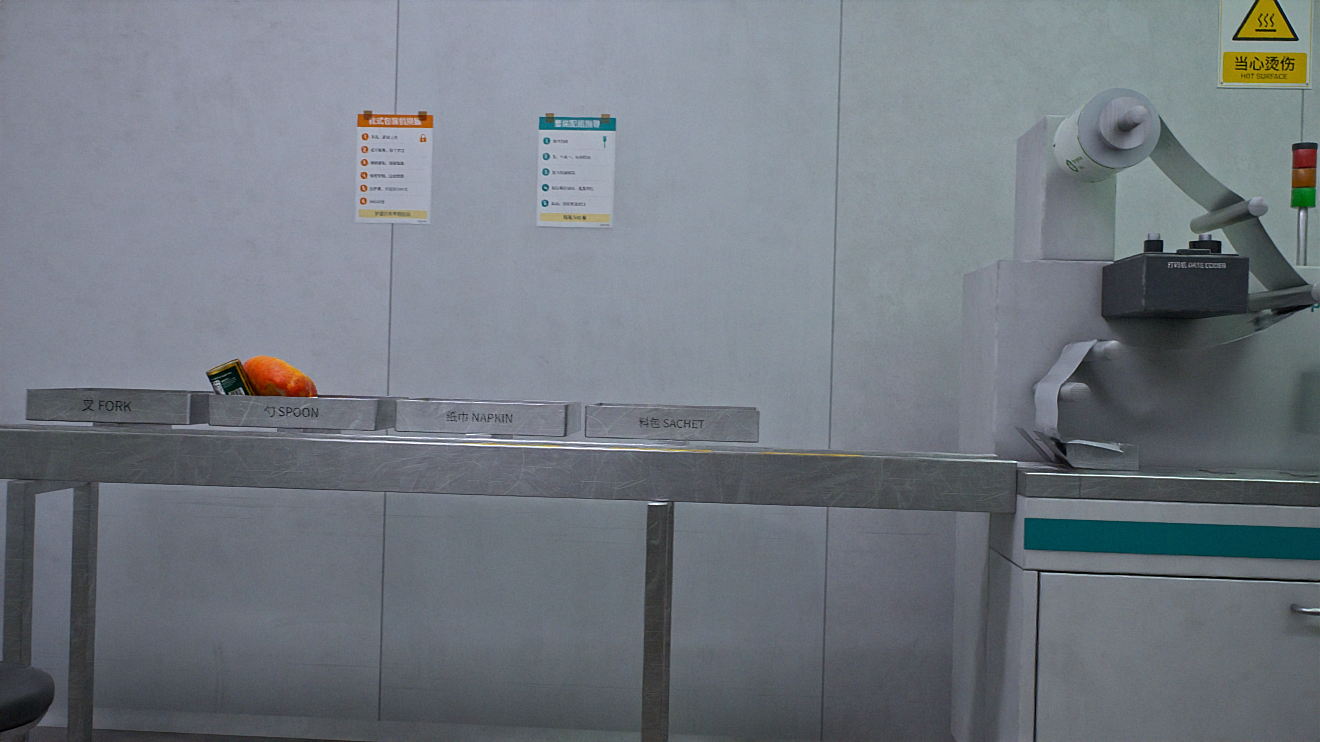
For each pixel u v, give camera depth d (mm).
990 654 2685
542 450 2538
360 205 3465
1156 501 2395
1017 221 2999
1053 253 2759
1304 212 2938
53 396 2834
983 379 2844
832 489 2501
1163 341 2705
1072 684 2398
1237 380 2695
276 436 2761
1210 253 2455
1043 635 2401
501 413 2770
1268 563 2380
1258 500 2381
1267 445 2691
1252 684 2376
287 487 2571
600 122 3423
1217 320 2697
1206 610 2382
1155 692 2388
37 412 2837
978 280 2936
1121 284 2569
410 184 3456
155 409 2819
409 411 2783
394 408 2936
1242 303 2422
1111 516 2398
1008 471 2479
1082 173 2607
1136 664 2390
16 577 2565
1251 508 2382
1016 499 2479
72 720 2826
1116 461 2525
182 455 2585
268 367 2852
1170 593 2386
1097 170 2537
